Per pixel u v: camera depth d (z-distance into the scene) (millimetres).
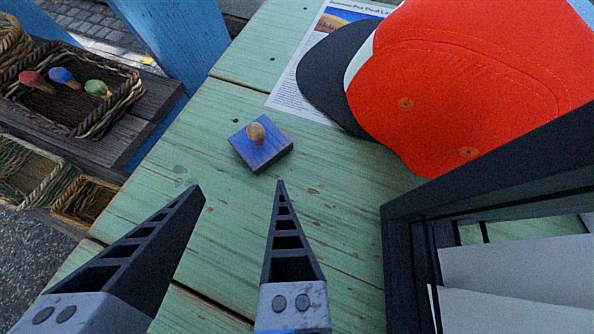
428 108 134
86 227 484
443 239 143
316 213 167
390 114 154
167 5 369
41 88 389
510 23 105
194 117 211
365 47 162
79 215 540
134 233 83
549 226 159
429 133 144
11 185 600
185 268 153
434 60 122
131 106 394
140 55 1231
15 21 411
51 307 57
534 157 54
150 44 364
